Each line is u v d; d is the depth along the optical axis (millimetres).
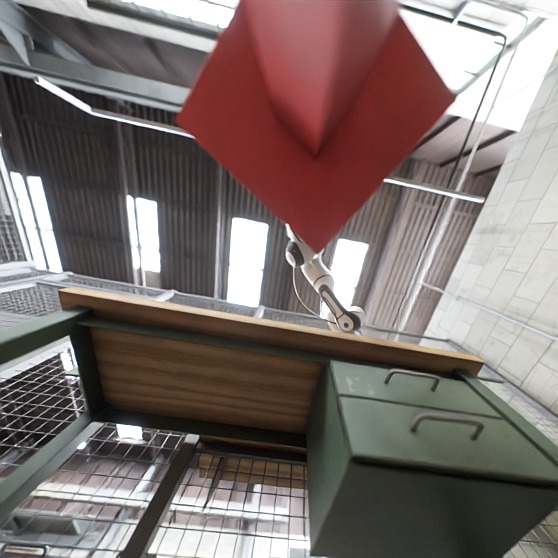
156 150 5732
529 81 2692
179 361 628
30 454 9630
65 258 6778
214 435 678
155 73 4320
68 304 559
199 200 6163
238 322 580
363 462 342
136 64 4155
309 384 660
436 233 6534
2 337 403
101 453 10196
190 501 8534
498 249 1927
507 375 1666
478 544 413
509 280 1781
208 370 640
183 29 3014
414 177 5525
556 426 1332
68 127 5416
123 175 5445
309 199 375
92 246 6667
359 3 122
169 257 6763
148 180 5962
